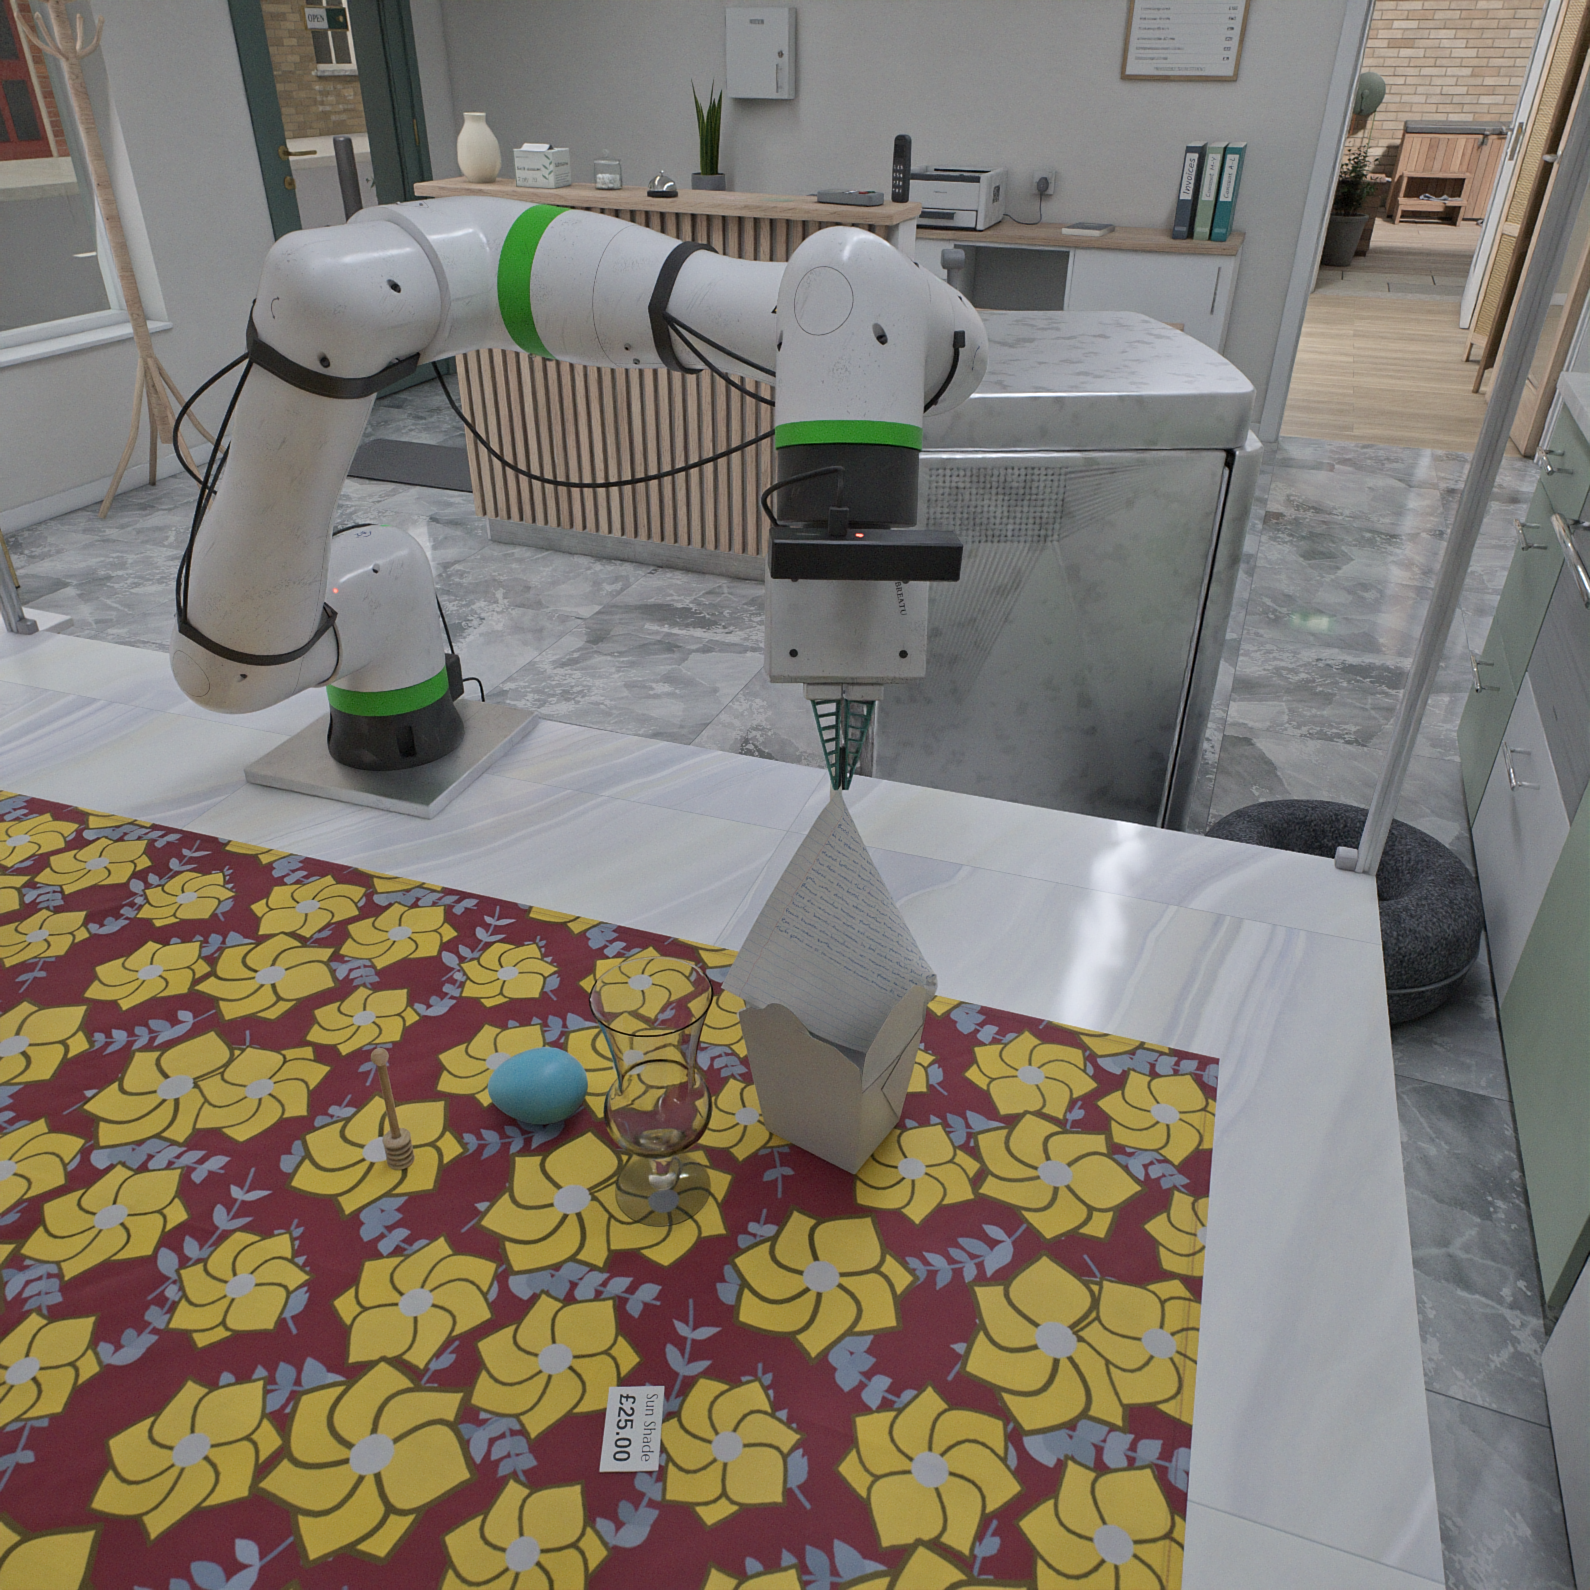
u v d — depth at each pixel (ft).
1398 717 4.091
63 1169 3.162
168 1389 2.658
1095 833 4.552
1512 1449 5.091
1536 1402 5.267
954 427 6.763
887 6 16.861
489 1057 3.515
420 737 4.770
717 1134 3.278
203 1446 2.553
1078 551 7.118
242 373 3.411
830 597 2.914
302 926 4.020
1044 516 7.000
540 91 18.989
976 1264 2.942
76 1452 2.543
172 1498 2.465
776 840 4.487
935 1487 2.493
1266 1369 2.728
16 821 4.531
